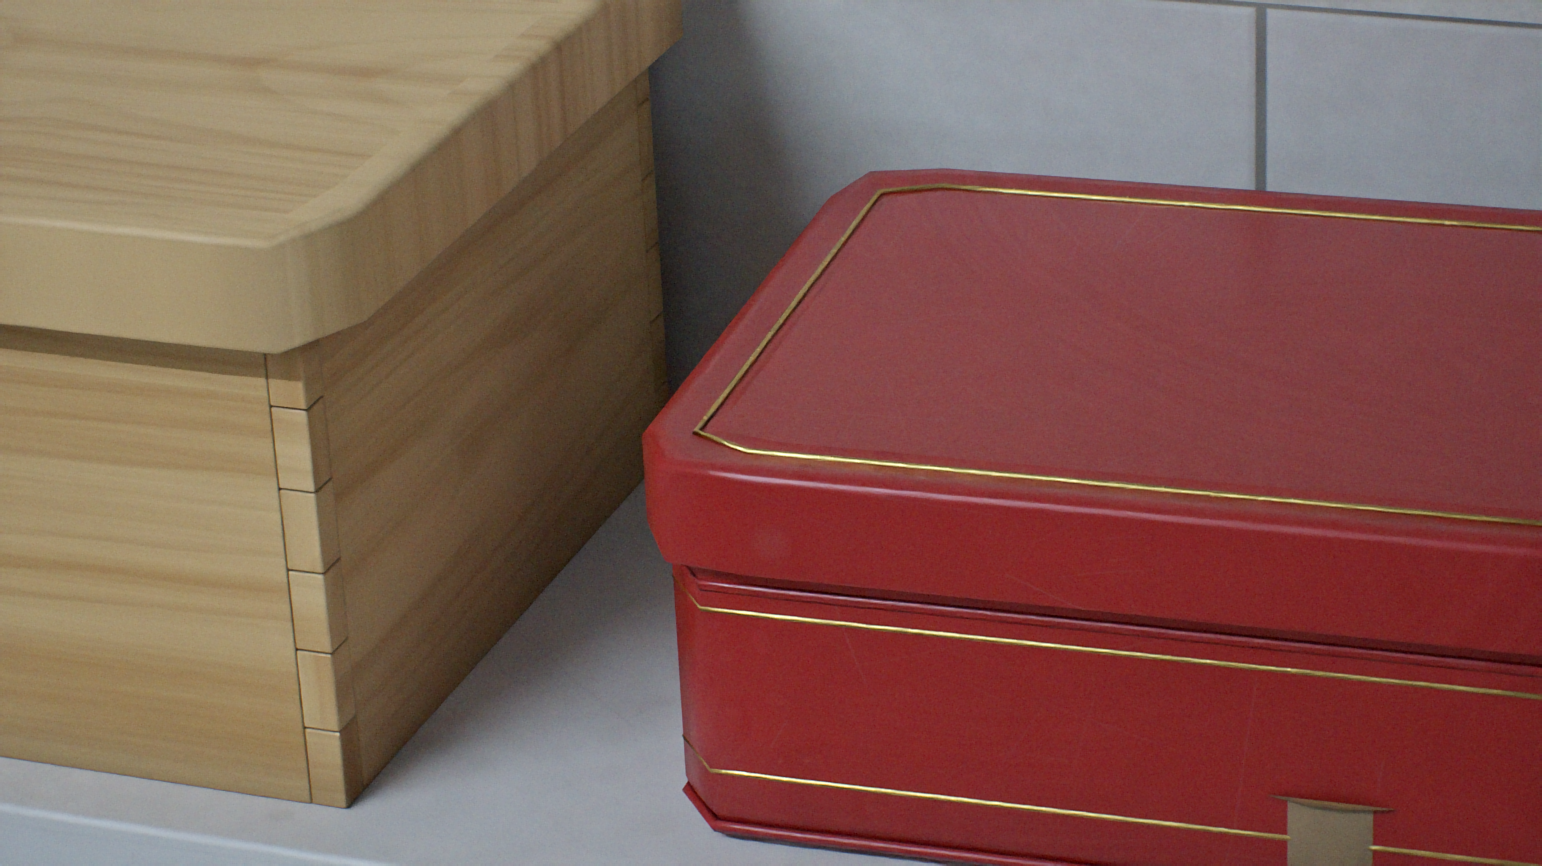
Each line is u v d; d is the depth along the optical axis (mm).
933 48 1081
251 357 922
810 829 936
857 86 1094
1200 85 1059
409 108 963
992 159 1088
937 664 907
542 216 1033
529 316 1032
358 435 948
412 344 970
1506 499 868
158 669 967
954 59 1081
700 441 914
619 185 1077
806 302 979
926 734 915
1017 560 884
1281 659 881
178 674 965
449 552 1002
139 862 966
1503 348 936
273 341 904
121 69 996
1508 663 865
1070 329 957
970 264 994
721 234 1126
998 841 921
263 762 967
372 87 977
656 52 1061
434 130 950
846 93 1096
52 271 917
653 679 1014
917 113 1091
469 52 996
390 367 960
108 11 1035
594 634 1037
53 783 982
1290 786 893
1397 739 880
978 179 1043
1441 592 857
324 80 983
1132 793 905
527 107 989
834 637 912
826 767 926
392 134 948
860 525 892
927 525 887
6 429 954
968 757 914
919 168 1097
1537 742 871
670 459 904
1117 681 895
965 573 889
